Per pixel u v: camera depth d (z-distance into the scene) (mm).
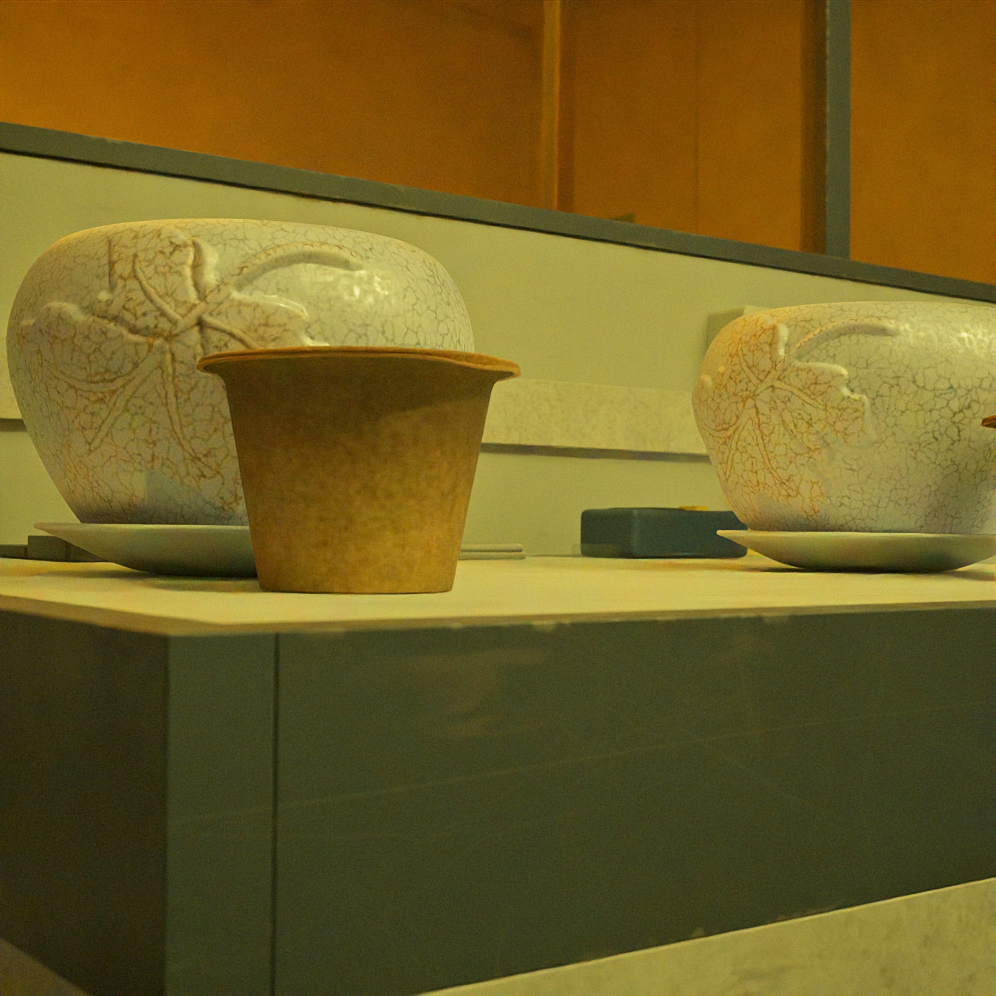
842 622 524
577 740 456
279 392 590
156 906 382
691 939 483
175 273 689
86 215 1198
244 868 392
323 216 1323
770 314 976
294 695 401
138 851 391
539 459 1458
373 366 581
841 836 523
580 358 1488
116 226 722
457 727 431
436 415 596
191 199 1251
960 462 932
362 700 413
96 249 713
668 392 1539
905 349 921
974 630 566
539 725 448
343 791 409
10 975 464
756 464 972
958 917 561
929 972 551
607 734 463
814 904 515
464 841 432
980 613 569
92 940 414
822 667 518
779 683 506
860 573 966
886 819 537
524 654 445
